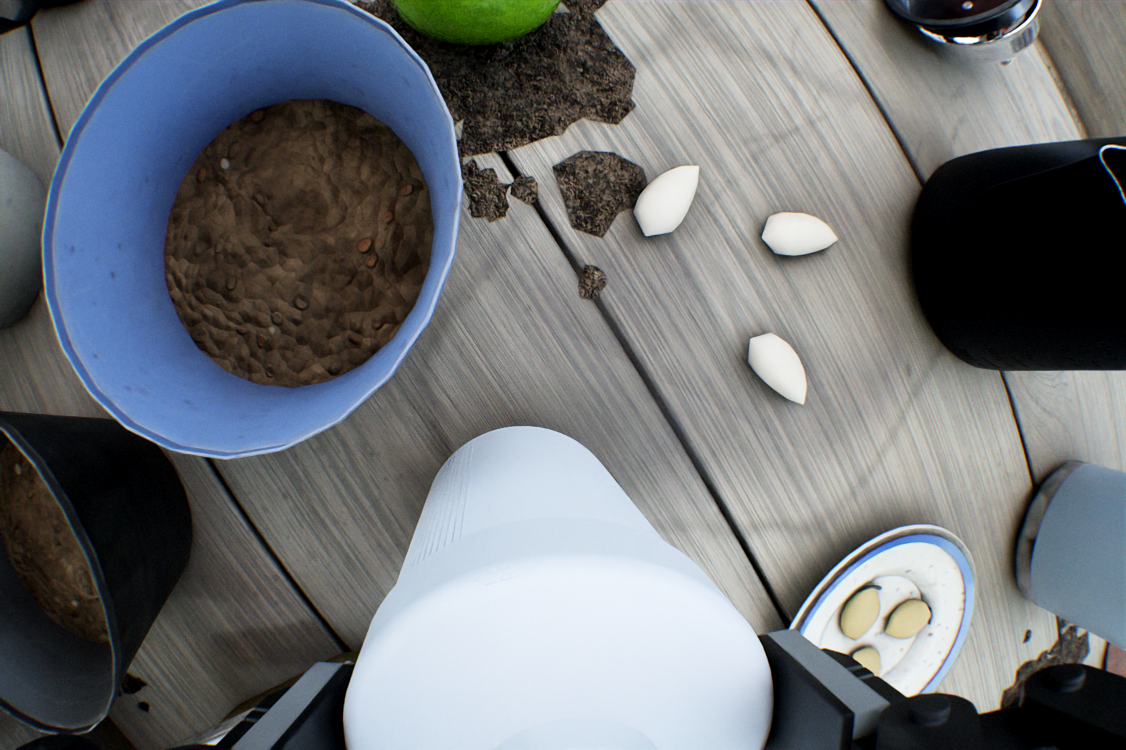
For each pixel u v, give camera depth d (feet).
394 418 0.674
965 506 0.769
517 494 0.374
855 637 0.721
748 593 0.736
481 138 0.660
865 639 0.744
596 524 0.298
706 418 0.712
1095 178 0.379
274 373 0.533
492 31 0.549
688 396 0.708
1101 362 0.471
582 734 0.217
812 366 0.722
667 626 0.243
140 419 0.380
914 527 0.692
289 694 0.246
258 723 0.210
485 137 0.660
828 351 0.723
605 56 0.666
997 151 0.587
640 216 0.658
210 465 0.660
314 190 0.518
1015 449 0.775
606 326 0.693
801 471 0.731
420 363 0.673
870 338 0.729
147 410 0.394
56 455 0.402
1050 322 0.501
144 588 0.469
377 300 0.536
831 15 0.695
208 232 0.510
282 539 0.669
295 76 0.474
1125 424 0.817
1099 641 0.865
